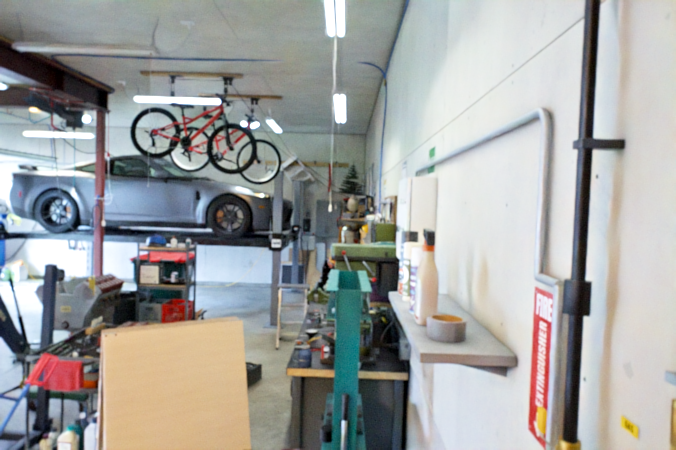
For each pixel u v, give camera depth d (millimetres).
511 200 1133
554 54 922
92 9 3837
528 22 1061
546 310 913
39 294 4074
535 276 921
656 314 597
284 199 8049
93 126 10151
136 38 4499
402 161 3377
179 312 5099
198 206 7516
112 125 10004
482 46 1425
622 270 673
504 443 1124
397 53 3999
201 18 3949
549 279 861
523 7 1096
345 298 1941
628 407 648
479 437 1323
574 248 691
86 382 3277
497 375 1190
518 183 1091
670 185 580
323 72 5444
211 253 10202
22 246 10262
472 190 1485
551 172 917
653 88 618
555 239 890
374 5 3578
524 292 1032
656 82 613
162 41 4560
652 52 623
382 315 3592
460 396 1545
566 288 693
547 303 909
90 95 6298
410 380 2639
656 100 611
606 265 714
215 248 10197
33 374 2181
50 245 10259
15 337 3403
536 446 943
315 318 3499
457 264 1647
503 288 1168
